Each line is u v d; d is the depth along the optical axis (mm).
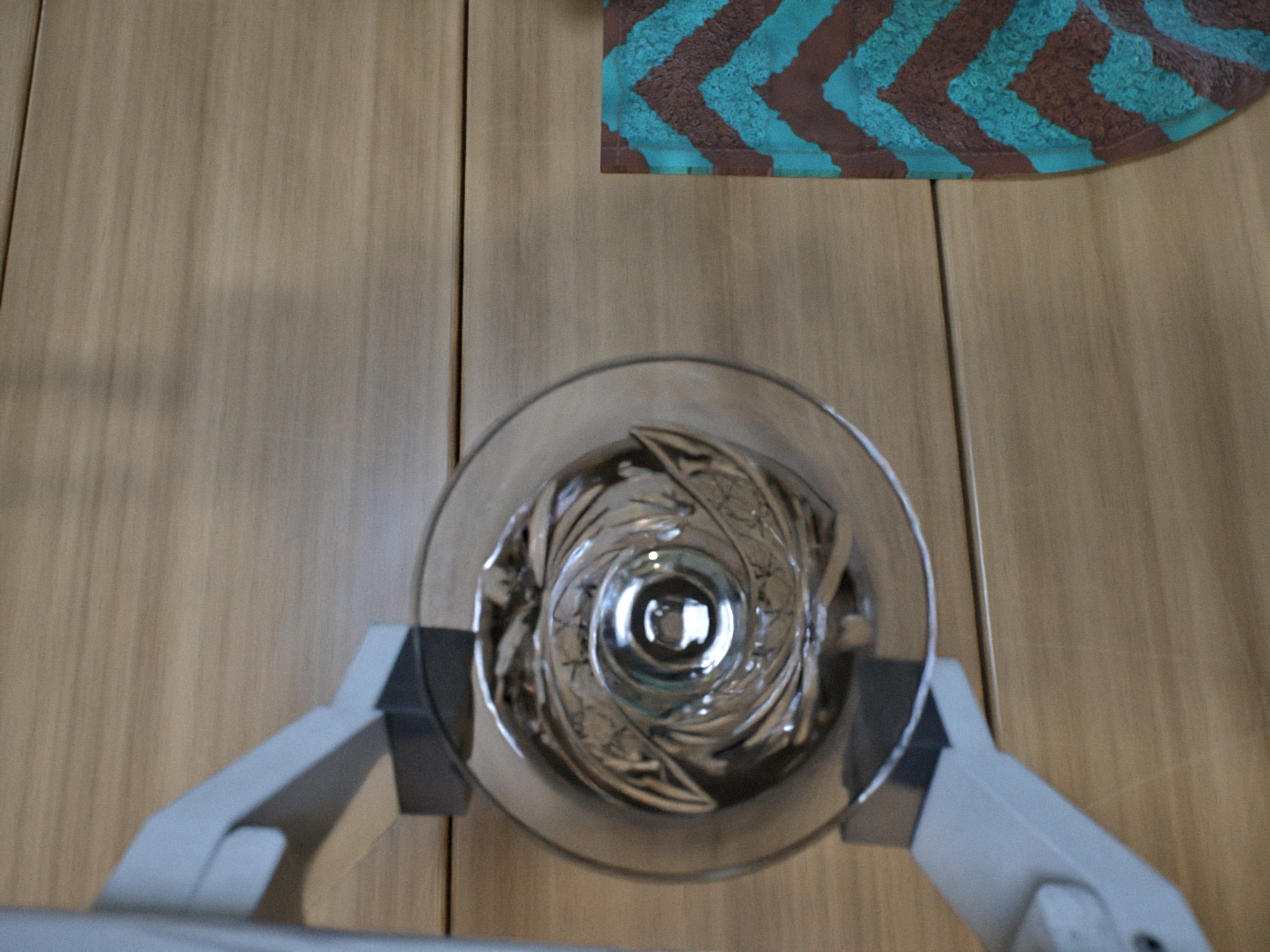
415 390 240
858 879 210
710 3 256
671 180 250
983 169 242
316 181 255
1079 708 215
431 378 241
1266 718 213
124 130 262
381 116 259
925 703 100
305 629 228
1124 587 221
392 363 242
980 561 224
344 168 256
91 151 261
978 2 221
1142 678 216
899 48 244
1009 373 234
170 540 235
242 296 249
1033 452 229
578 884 212
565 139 255
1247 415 229
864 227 245
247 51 266
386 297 247
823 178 248
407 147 256
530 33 263
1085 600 221
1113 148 239
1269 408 229
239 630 229
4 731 226
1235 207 241
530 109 257
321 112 260
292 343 245
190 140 260
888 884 209
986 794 89
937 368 235
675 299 243
